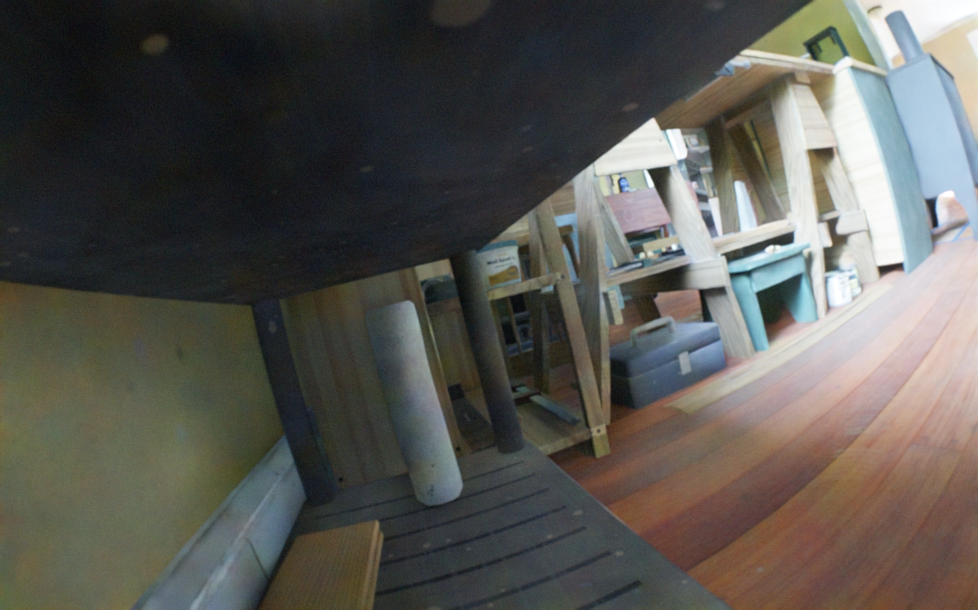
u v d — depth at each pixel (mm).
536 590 242
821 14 2289
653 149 859
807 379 642
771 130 1448
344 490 501
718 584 284
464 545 324
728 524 366
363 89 96
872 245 1101
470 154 169
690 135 5377
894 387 445
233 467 381
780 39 2824
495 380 522
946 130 884
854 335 733
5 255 90
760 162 1389
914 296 753
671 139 4770
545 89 122
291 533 390
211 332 429
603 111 151
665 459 574
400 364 420
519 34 89
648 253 2907
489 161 185
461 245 461
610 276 972
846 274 987
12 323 131
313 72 82
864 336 698
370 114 111
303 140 114
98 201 96
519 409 878
